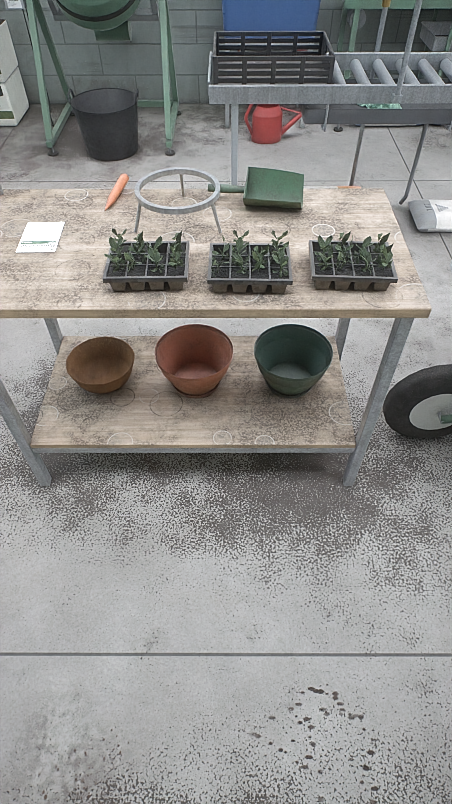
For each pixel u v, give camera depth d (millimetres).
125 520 1768
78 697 1419
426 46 3786
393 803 1266
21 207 1489
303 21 3356
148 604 1582
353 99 2300
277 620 1550
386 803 1266
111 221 1438
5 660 1481
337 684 1437
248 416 1733
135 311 1194
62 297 1218
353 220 1436
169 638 1518
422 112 2375
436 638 1515
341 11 3731
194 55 3947
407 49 2122
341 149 3644
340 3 3695
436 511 1785
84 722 1380
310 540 1717
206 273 1277
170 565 1663
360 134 2877
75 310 1192
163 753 1334
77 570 1653
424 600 1587
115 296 1219
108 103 3599
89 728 1371
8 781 1297
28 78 4072
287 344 1848
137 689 1431
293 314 1200
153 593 1604
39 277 1269
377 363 2256
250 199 1420
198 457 1936
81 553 1691
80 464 1918
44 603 1585
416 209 2972
